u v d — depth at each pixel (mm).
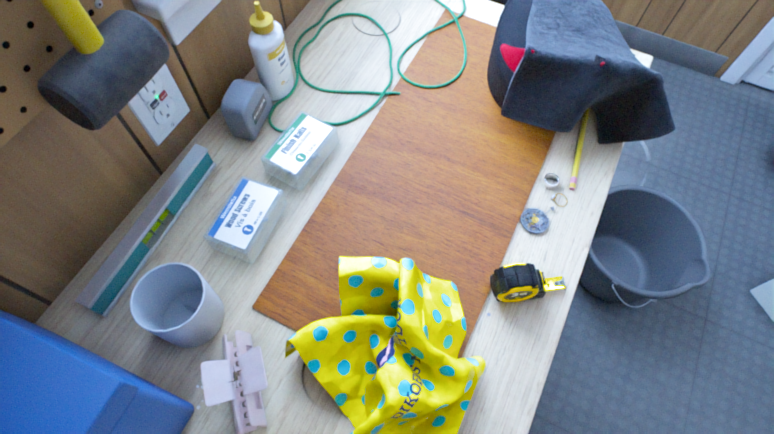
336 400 510
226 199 639
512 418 524
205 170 646
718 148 1813
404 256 604
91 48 400
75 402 360
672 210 1433
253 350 502
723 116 1884
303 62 753
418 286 516
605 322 1498
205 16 594
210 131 688
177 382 533
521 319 575
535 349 559
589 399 1393
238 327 562
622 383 1416
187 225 620
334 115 707
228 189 646
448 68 750
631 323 1498
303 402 526
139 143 592
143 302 514
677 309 1523
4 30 381
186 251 604
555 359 1442
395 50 769
